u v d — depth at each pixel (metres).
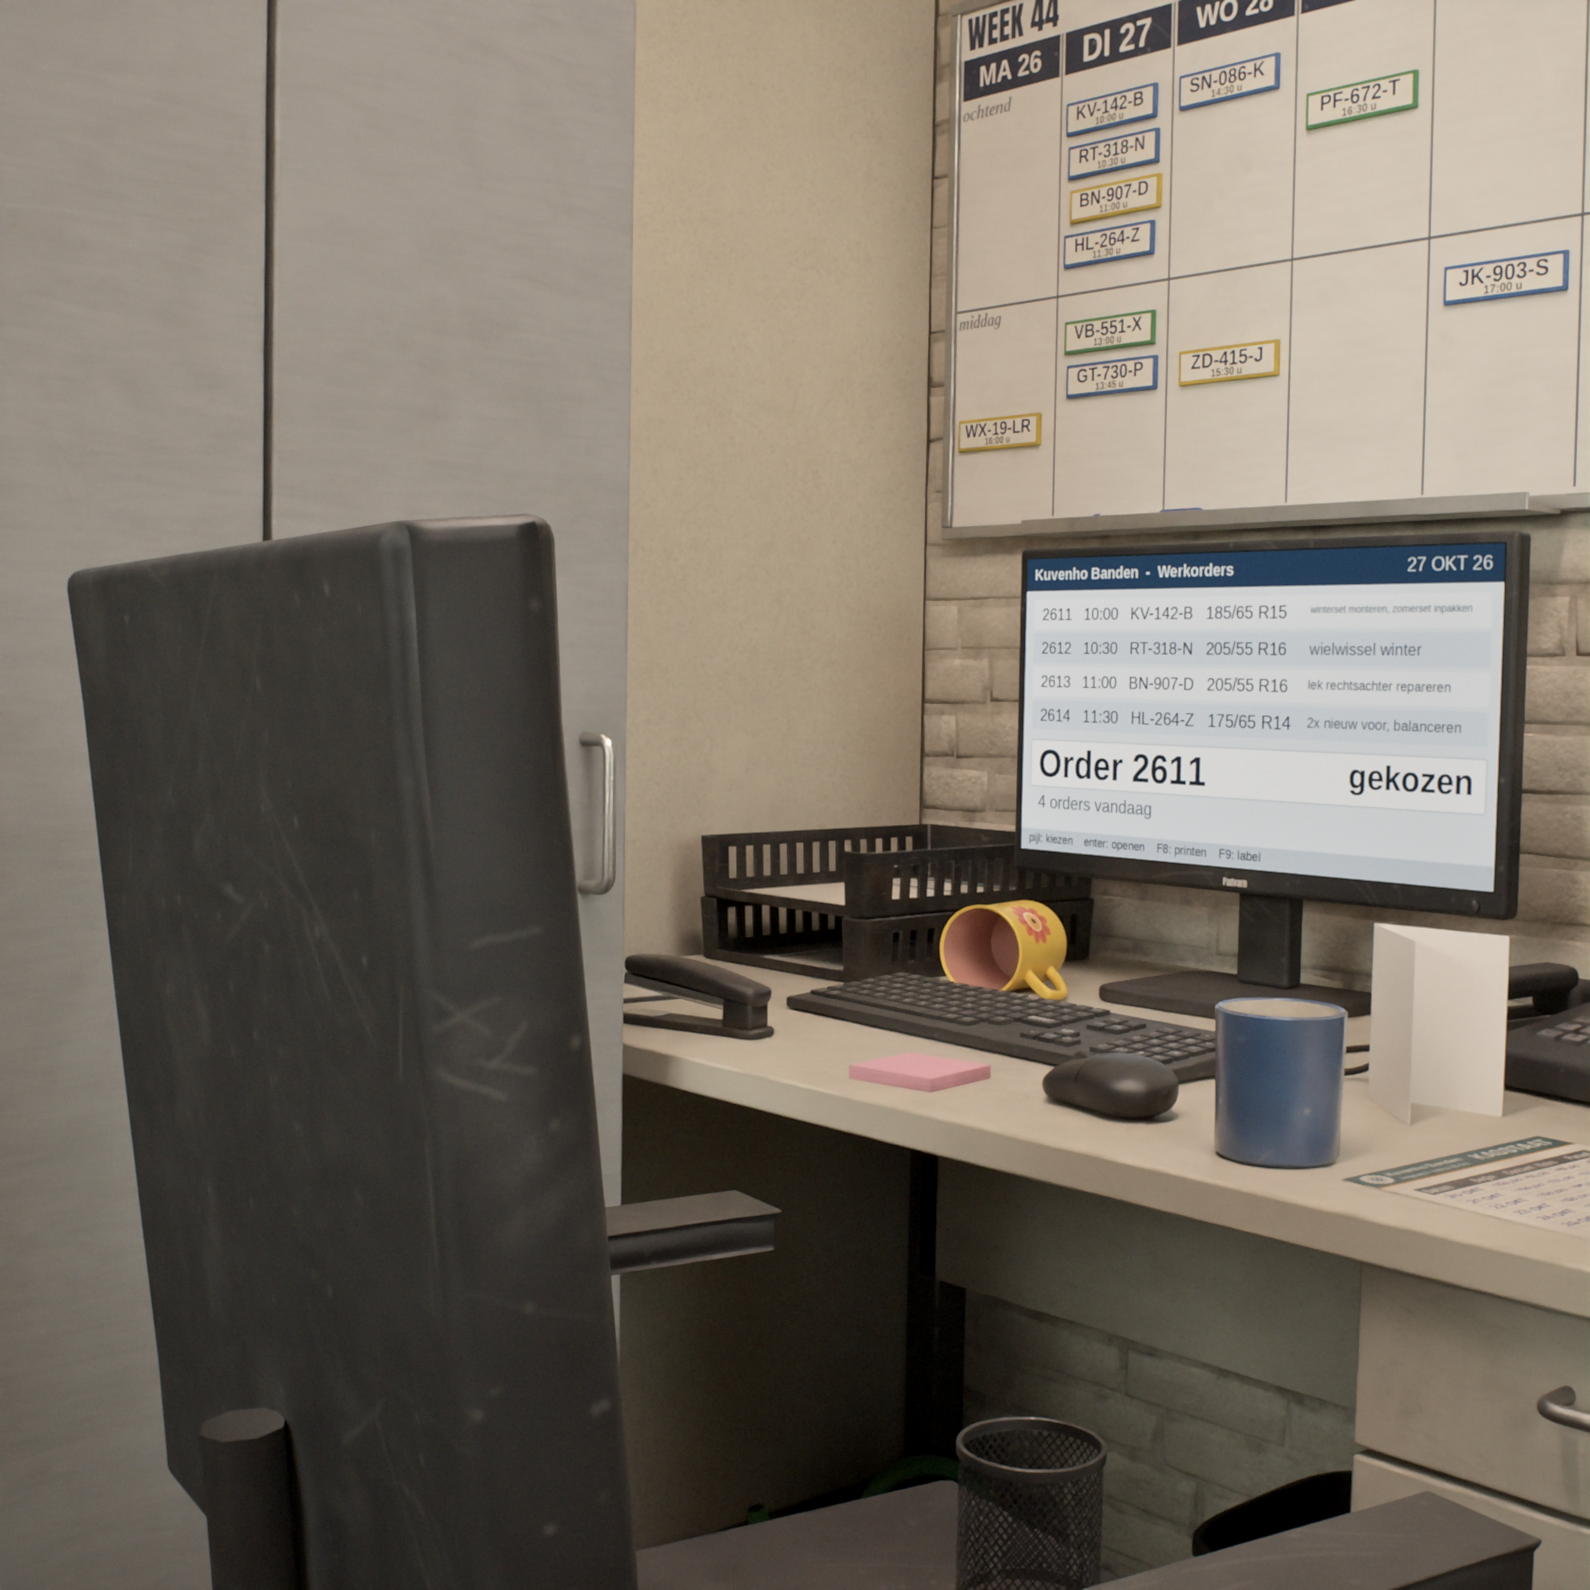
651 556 2.214
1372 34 1.992
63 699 1.278
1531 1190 1.231
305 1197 0.783
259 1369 0.874
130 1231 1.326
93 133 1.269
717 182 2.245
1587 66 1.830
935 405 2.465
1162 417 2.196
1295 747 1.868
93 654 0.968
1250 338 2.109
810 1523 1.259
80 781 1.288
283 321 1.362
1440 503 1.883
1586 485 1.844
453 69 1.436
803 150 2.324
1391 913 2.026
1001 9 2.349
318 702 0.709
